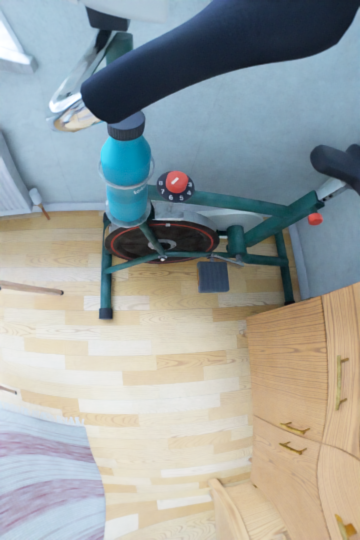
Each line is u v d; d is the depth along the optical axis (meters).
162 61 0.067
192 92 0.595
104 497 0.729
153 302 1.103
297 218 0.714
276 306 1.216
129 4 0.138
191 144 0.817
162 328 1.076
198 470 0.888
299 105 0.616
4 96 0.433
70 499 0.698
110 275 1.058
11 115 0.498
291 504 0.465
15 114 0.501
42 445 0.756
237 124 0.727
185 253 0.887
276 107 0.641
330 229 1.039
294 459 0.517
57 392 0.891
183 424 0.962
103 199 1.111
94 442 0.848
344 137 0.723
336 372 0.464
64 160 0.810
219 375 1.061
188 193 0.569
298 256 1.284
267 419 0.746
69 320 1.002
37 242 1.068
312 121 0.679
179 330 1.088
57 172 0.869
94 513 0.700
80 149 0.772
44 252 1.062
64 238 1.103
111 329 1.030
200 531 0.755
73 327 0.997
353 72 0.427
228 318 1.149
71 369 0.940
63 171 0.871
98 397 0.928
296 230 1.299
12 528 0.652
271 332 0.779
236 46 0.058
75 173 0.898
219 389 1.041
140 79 0.075
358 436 0.319
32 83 0.422
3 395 0.792
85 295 1.049
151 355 1.032
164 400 0.982
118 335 1.029
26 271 1.017
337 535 0.350
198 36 0.057
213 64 0.069
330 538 0.367
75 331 0.994
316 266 1.149
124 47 0.202
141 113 0.256
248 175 1.008
